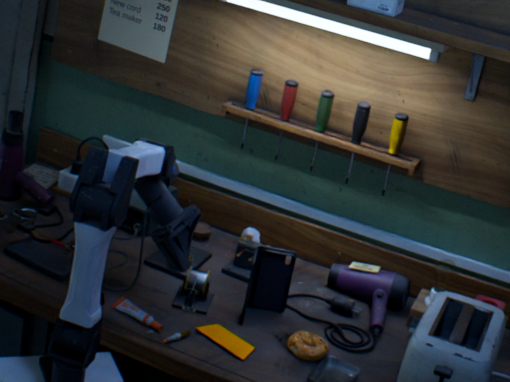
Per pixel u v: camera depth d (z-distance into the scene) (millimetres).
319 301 2104
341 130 2227
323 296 2133
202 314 1922
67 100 2461
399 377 1692
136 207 2198
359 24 2019
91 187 1566
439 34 1919
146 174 1731
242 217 2328
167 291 1980
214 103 2311
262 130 2284
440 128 2159
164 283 2011
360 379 1818
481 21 2103
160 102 2381
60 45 2418
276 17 2238
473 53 1971
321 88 2228
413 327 2073
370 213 2258
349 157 2229
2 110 2488
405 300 2143
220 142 2346
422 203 2218
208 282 1957
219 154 2351
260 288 1993
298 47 2232
